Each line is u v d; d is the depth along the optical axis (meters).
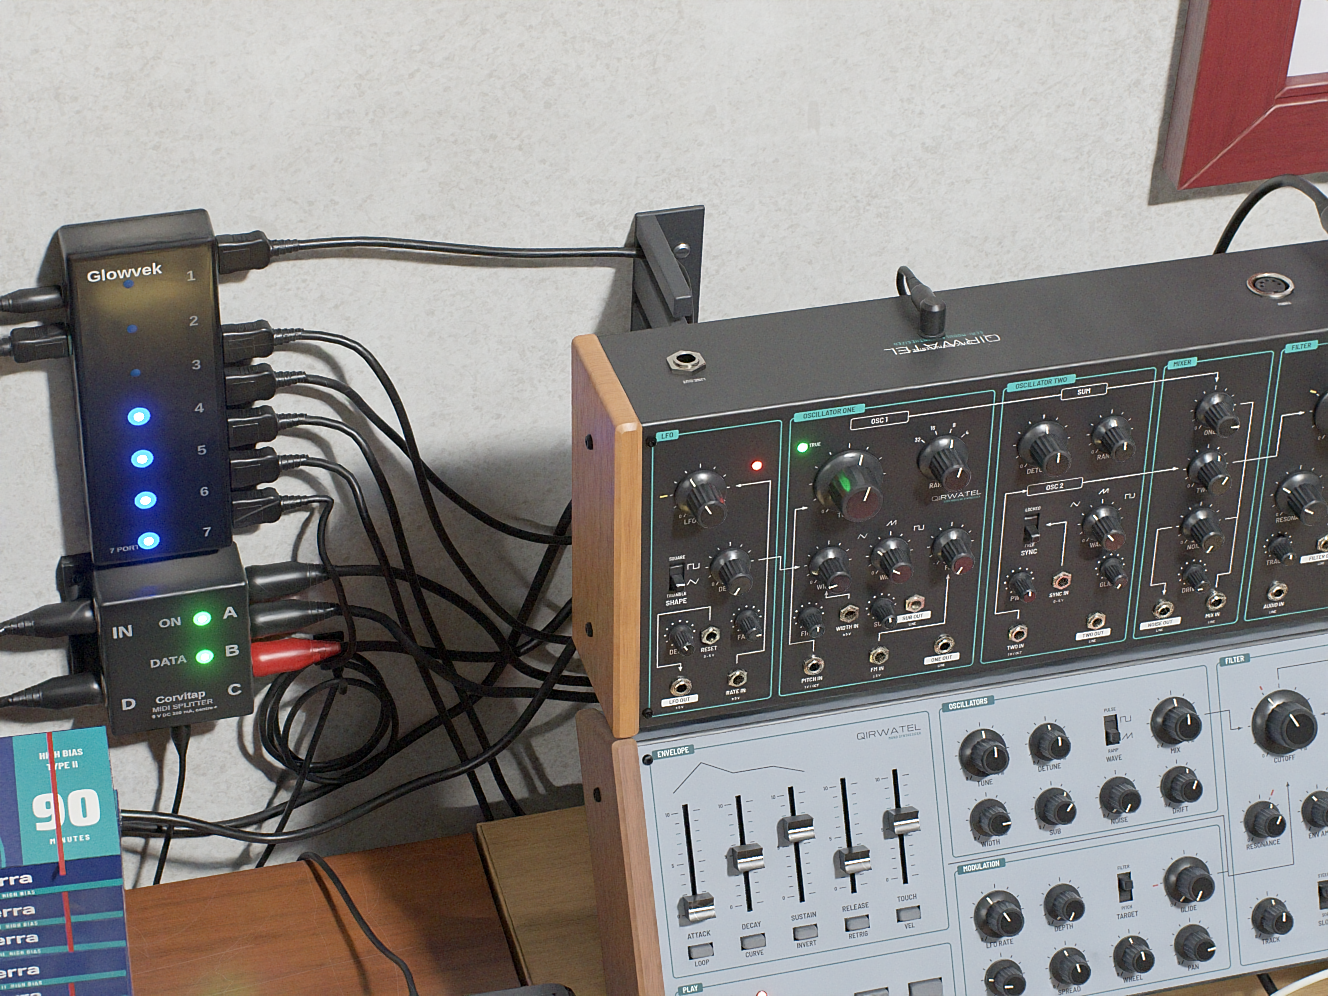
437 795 1.552
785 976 1.259
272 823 1.534
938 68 1.359
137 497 1.356
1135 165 1.421
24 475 1.365
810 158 1.371
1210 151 1.398
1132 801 1.271
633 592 1.187
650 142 1.343
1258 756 1.297
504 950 1.438
